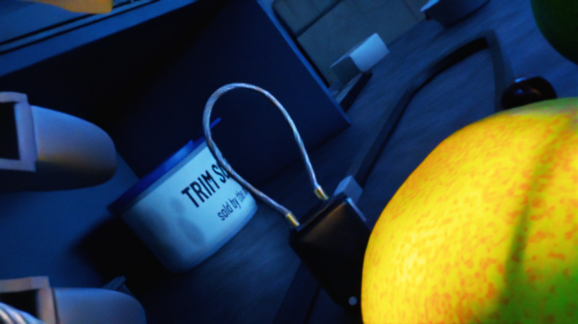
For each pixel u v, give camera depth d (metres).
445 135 0.383
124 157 0.778
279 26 0.640
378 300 0.100
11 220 0.615
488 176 0.086
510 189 0.081
